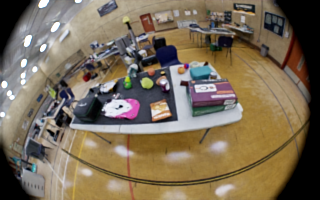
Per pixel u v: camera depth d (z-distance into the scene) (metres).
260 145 0.604
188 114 0.572
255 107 0.956
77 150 1.405
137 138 1.325
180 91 0.717
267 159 0.414
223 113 0.490
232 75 1.550
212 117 0.503
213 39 3.177
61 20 4.151
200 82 0.547
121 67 3.279
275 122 0.602
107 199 0.716
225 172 0.657
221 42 1.520
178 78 0.824
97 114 0.784
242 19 1.896
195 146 1.019
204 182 0.679
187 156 0.970
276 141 0.446
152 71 0.909
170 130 0.540
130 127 0.631
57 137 1.854
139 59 0.913
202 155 0.914
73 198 0.630
